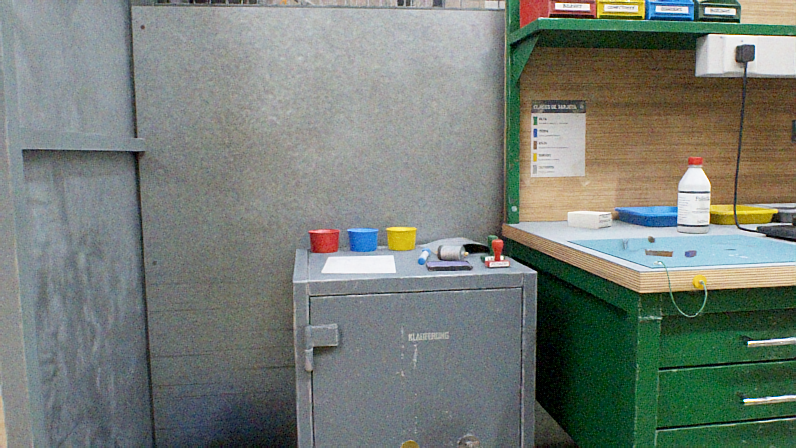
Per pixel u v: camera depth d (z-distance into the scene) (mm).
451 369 1279
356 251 1569
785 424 1120
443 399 1284
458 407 1290
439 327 1266
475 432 1301
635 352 1040
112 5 1440
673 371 1077
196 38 1579
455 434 1295
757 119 1778
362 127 1659
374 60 1645
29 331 901
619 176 1739
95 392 1260
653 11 1466
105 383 1323
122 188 1489
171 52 1575
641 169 1746
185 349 1657
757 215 1600
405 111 1670
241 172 1629
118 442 1396
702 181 1418
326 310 1232
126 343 1484
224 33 1587
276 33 1604
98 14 1340
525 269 1305
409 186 1692
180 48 1577
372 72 1647
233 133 1616
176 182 1610
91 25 1294
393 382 1265
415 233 1599
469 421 1296
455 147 1698
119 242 1454
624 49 1703
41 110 1039
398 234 1571
